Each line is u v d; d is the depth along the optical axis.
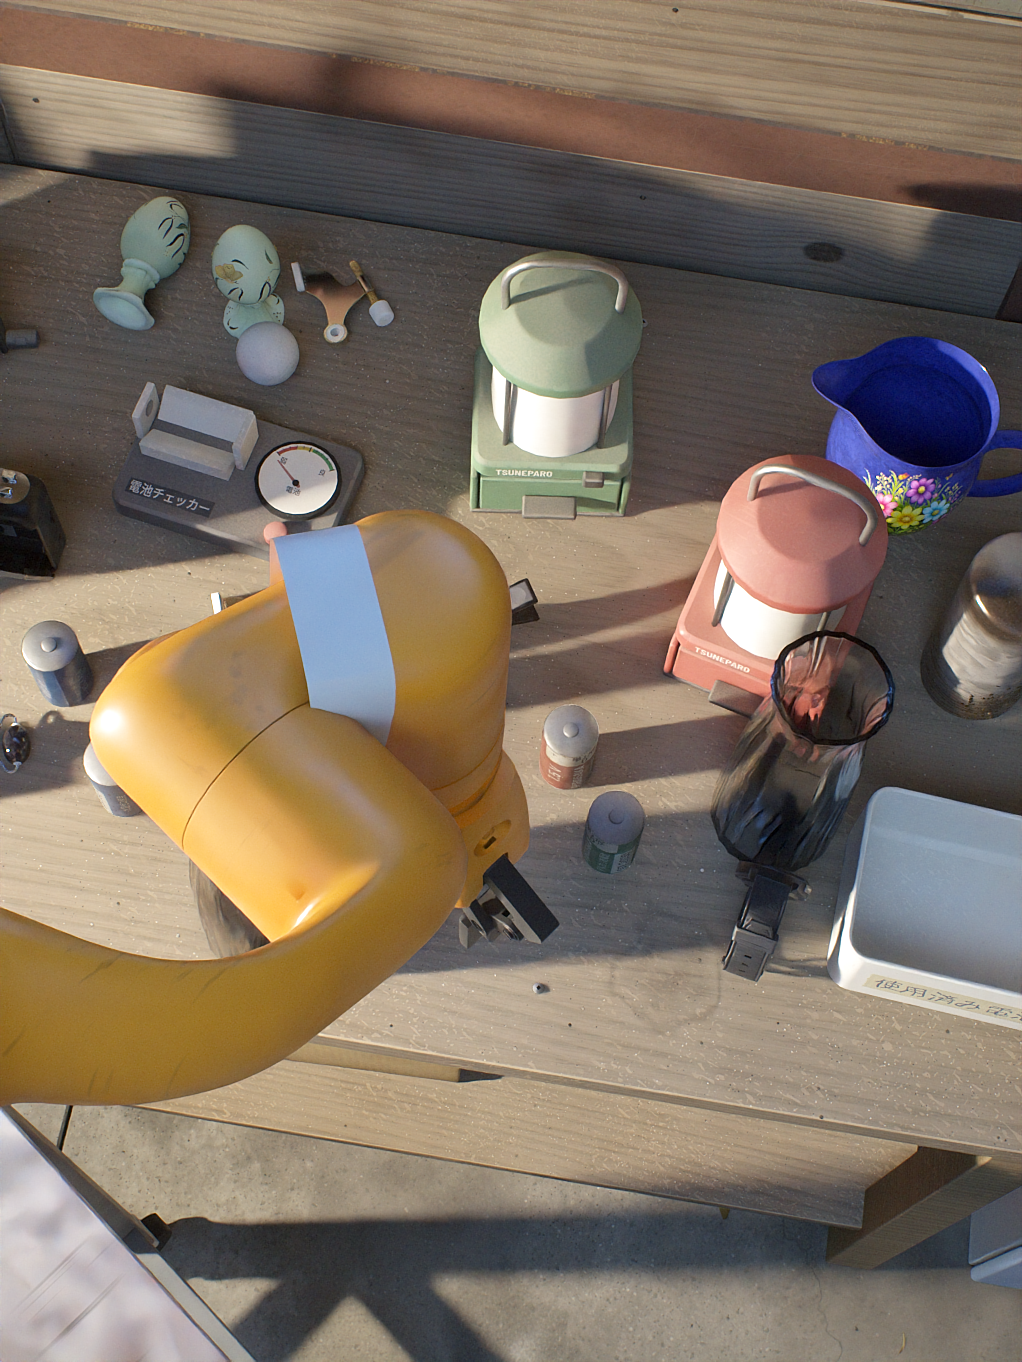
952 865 1.208
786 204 1.307
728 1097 1.151
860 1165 1.755
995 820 1.161
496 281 1.171
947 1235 1.907
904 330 1.364
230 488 1.270
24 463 1.296
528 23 1.186
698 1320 1.868
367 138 1.313
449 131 1.287
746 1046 1.163
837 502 1.106
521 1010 1.166
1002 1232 1.787
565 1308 1.867
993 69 1.159
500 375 1.192
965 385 1.234
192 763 0.646
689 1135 1.759
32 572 1.231
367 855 0.630
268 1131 1.920
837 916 1.177
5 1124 1.117
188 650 0.657
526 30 1.192
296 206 1.396
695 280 1.374
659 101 1.232
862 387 1.265
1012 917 1.197
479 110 1.263
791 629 1.148
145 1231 1.763
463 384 1.333
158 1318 1.079
